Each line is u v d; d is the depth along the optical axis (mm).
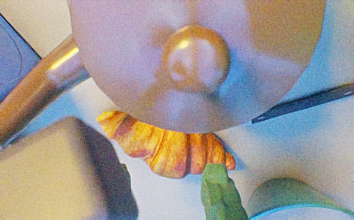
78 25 107
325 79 250
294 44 106
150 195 341
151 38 99
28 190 56
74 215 53
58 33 235
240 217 165
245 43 99
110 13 100
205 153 262
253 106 122
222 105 118
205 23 94
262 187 308
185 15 93
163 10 93
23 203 55
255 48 101
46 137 59
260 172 314
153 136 251
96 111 277
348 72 245
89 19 104
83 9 103
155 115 126
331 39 230
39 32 235
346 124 275
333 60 240
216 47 82
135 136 255
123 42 103
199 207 349
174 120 127
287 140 288
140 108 125
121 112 272
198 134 258
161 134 251
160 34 97
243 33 97
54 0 221
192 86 86
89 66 117
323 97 252
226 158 276
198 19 93
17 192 56
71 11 105
